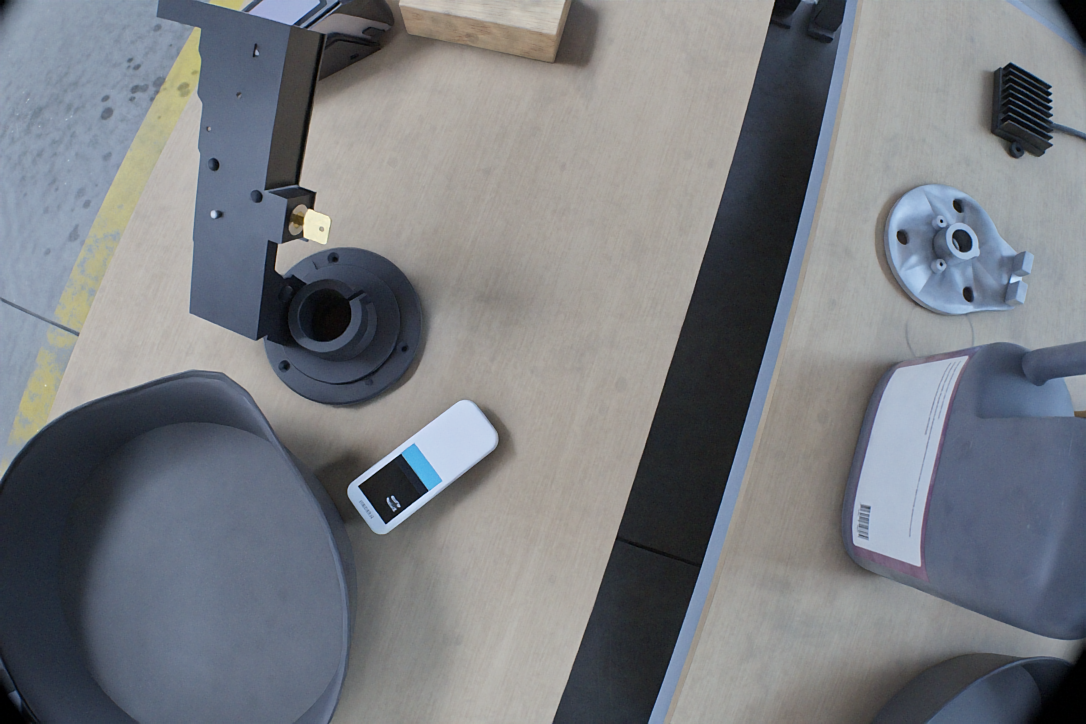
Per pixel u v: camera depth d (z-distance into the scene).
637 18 0.560
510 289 0.514
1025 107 0.523
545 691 0.460
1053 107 0.553
